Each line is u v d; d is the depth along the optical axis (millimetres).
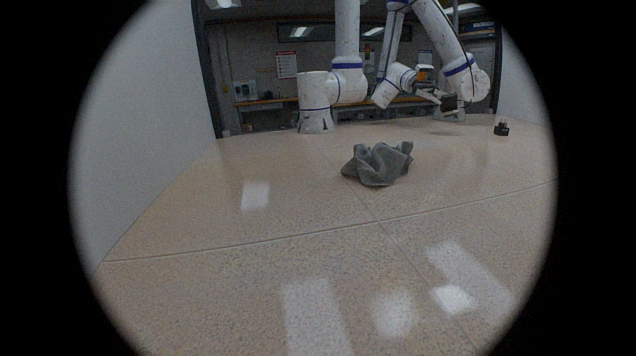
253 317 221
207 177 617
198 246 336
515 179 461
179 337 198
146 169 483
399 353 176
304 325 210
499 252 268
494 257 262
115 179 371
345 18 914
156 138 544
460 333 182
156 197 512
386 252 297
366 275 263
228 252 320
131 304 232
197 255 316
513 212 346
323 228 358
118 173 382
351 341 191
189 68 831
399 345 182
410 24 5012
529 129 940
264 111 5156
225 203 464
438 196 424
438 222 347
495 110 1377
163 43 605
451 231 323
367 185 494
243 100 4723
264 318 220
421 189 456
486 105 4515
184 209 451
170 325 210
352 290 245
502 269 242
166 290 255
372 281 254
